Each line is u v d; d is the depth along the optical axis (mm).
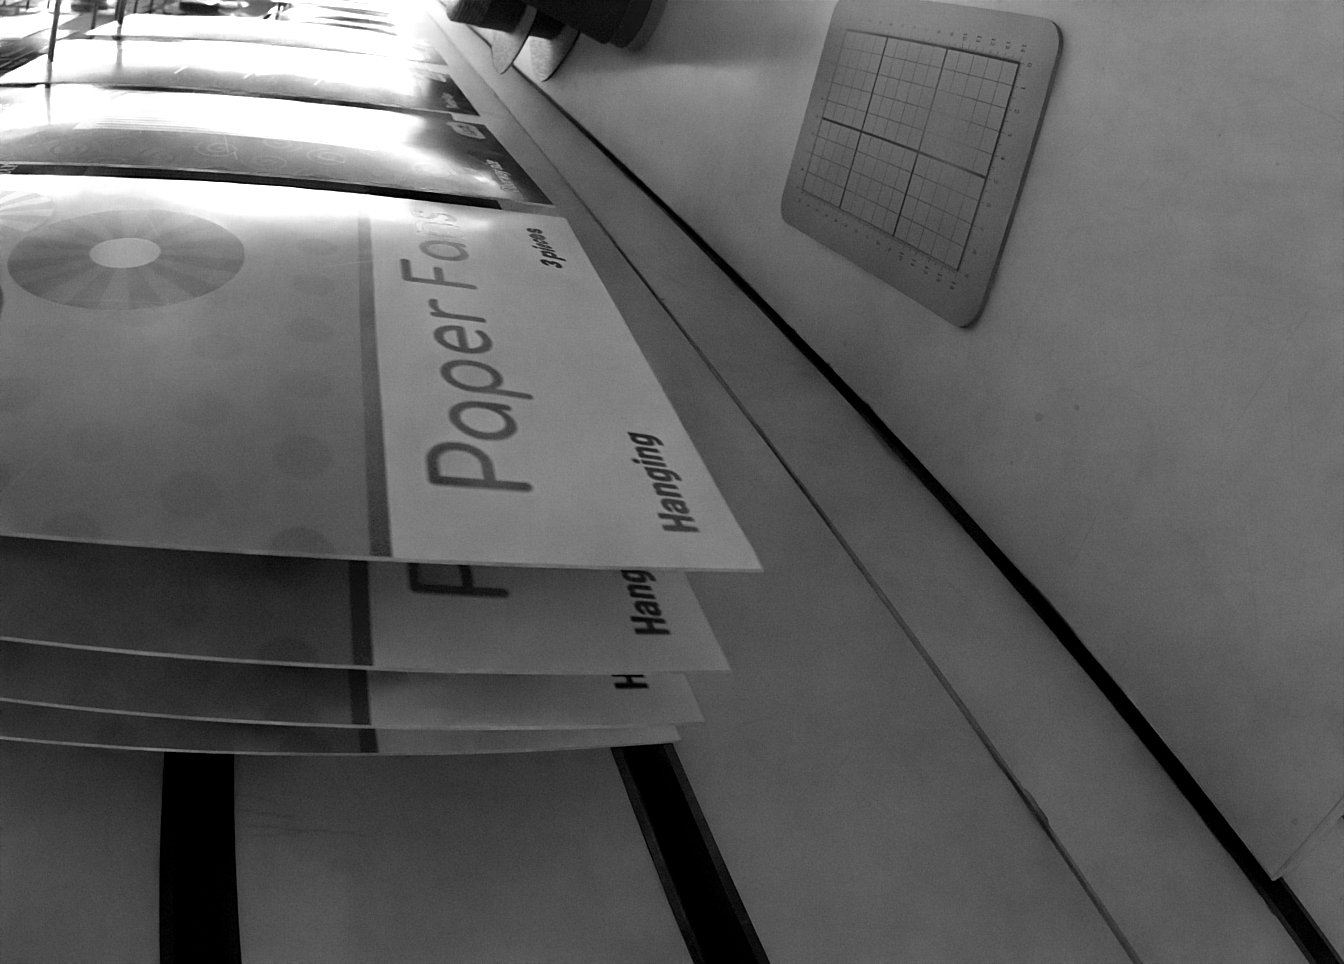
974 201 350
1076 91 298
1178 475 258
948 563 323
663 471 179
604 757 204
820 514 331
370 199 259
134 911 132
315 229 220
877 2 412
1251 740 221
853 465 371
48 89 336
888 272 403
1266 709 218
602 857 179
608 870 177
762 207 520
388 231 231
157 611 135
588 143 805
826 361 452
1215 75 239
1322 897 205
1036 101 315
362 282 203
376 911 152
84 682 135
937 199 372
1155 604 263
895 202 399
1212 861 214
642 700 176
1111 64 281
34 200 197
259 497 137
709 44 599
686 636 171
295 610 146
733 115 560
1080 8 293
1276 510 223
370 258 214
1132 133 275
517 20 928
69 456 128
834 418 407
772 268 506
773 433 376
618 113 762
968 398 355
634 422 191
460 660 150
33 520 116
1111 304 287
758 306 513
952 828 210
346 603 151
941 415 370
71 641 123
